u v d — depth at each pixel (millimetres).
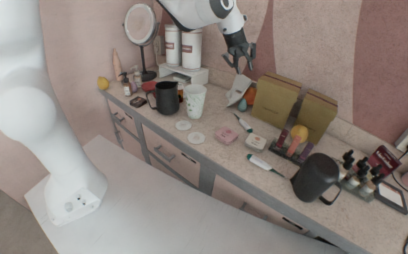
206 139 524
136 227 378
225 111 653
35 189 410
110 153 567
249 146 495
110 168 516
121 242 343
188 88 578
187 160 594
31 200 379
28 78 178
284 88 494
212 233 379
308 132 518
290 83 531
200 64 780
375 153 423
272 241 358
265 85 532
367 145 474
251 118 625
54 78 606
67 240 319
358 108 462
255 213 489
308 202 353
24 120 165
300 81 575
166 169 777
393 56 312
